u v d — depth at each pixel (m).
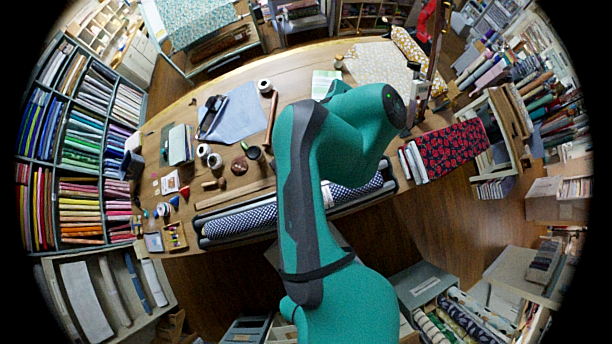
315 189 0.156
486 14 0.955
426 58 0.666
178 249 0.723
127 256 1.128
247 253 1.543
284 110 0.206
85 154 0.822
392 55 0.826
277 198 0.184
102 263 0.734
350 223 1.530
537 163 1.296
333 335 0.101
